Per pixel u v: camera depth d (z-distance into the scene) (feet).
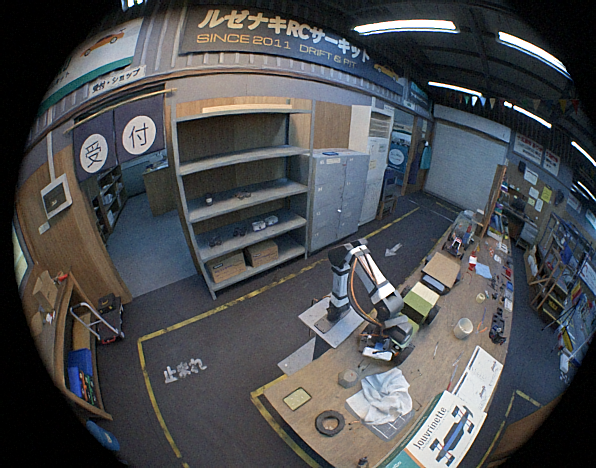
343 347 2.509
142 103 2.861
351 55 5.986
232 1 2.391
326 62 5.613
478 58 5.140
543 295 3.964
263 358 4.315
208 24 2.585
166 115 3.636
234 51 3.762
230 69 4.005
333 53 5.520
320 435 1.363
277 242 8.011
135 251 7.136
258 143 5.990
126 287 4.717
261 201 5.455
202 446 1.749
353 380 1.940
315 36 4.696
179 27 2.143
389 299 1.737
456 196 14.486
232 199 5.379
